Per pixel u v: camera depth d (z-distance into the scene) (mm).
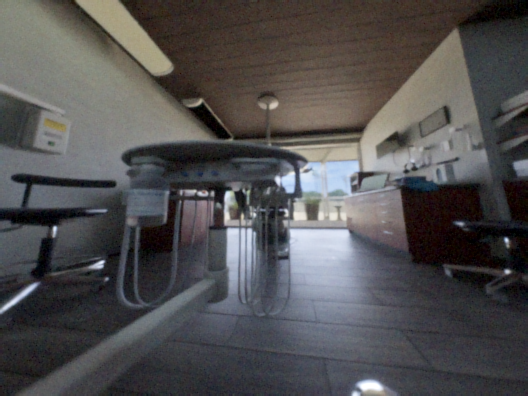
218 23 1396
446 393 387
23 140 985
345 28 1440
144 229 1764
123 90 1629
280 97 2339
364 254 1523
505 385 404
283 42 1559
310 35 1497
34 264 1038
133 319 649
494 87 1307
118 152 1564
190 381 417
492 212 1213
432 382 411
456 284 928
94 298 802
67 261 1190
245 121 2987
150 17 1350
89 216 903
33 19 1063
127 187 1640
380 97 2350
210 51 1646
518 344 523
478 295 812
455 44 1445
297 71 1893
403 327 599
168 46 1593
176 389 398
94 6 1122
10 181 958
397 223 1429
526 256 1084
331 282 960
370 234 1933
